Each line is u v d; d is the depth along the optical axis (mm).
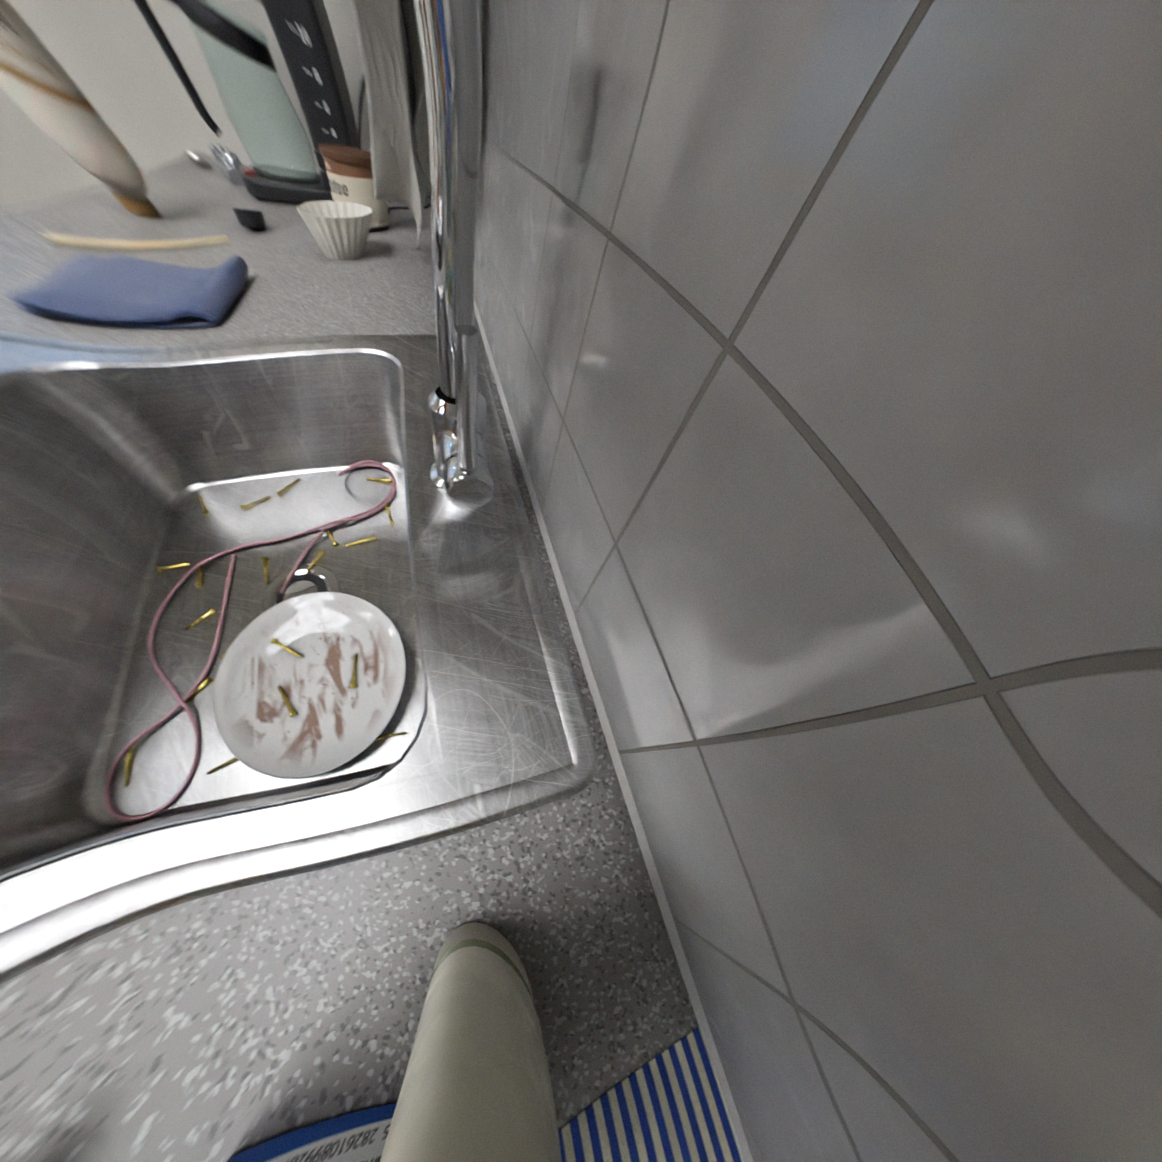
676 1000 155
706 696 123
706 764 129
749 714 104
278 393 363
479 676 220
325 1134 106
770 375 79
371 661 356
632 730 189
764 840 103
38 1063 107
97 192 431
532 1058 84
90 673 255
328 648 352
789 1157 105
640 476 142
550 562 278
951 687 53
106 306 294
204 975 119
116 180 402
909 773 61
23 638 219
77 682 244
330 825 161
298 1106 110
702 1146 128
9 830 199
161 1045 111
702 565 115
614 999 151
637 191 106
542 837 185
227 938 126
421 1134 57
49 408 256
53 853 151
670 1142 126
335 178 483
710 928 138
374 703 335
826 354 65
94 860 126
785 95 57
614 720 212
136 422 314
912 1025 61
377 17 258
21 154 625
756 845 106
